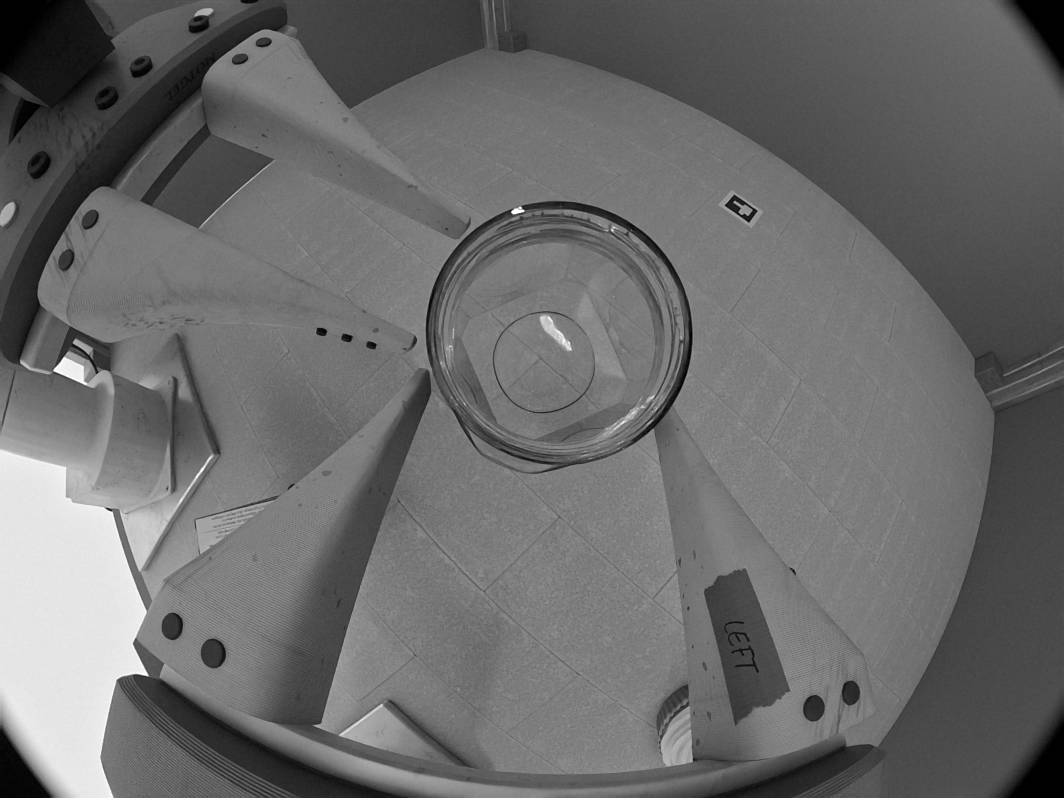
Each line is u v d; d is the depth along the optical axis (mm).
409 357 254
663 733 143
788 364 244
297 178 345
